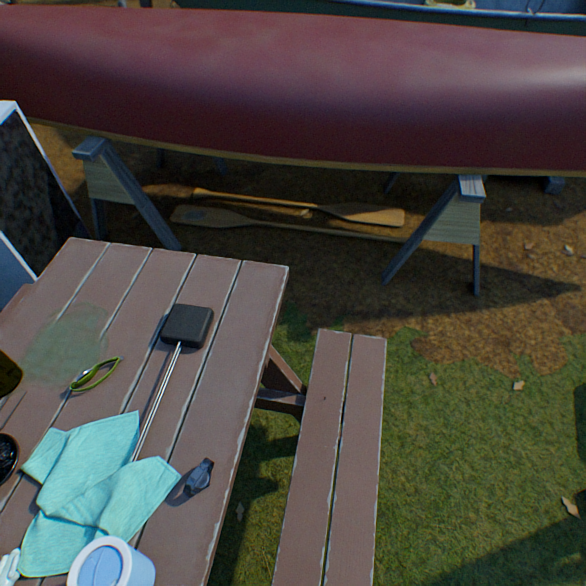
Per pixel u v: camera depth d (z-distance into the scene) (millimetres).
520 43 1547
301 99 1491
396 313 1998
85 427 897
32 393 955
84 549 610
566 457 1564
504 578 1328
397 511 1451
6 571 713
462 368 1807
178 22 1720
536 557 1364
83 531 771
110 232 2390
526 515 1441
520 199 2552
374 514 1056
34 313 1102
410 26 1684
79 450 854
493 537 1399
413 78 1457
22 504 806
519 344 1881
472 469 1538
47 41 1684
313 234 2362
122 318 1088
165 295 1136
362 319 1977
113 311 1104
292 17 1765
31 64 1722
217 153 1676
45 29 1711
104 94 1662
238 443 876
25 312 1104
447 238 1784
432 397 1722
